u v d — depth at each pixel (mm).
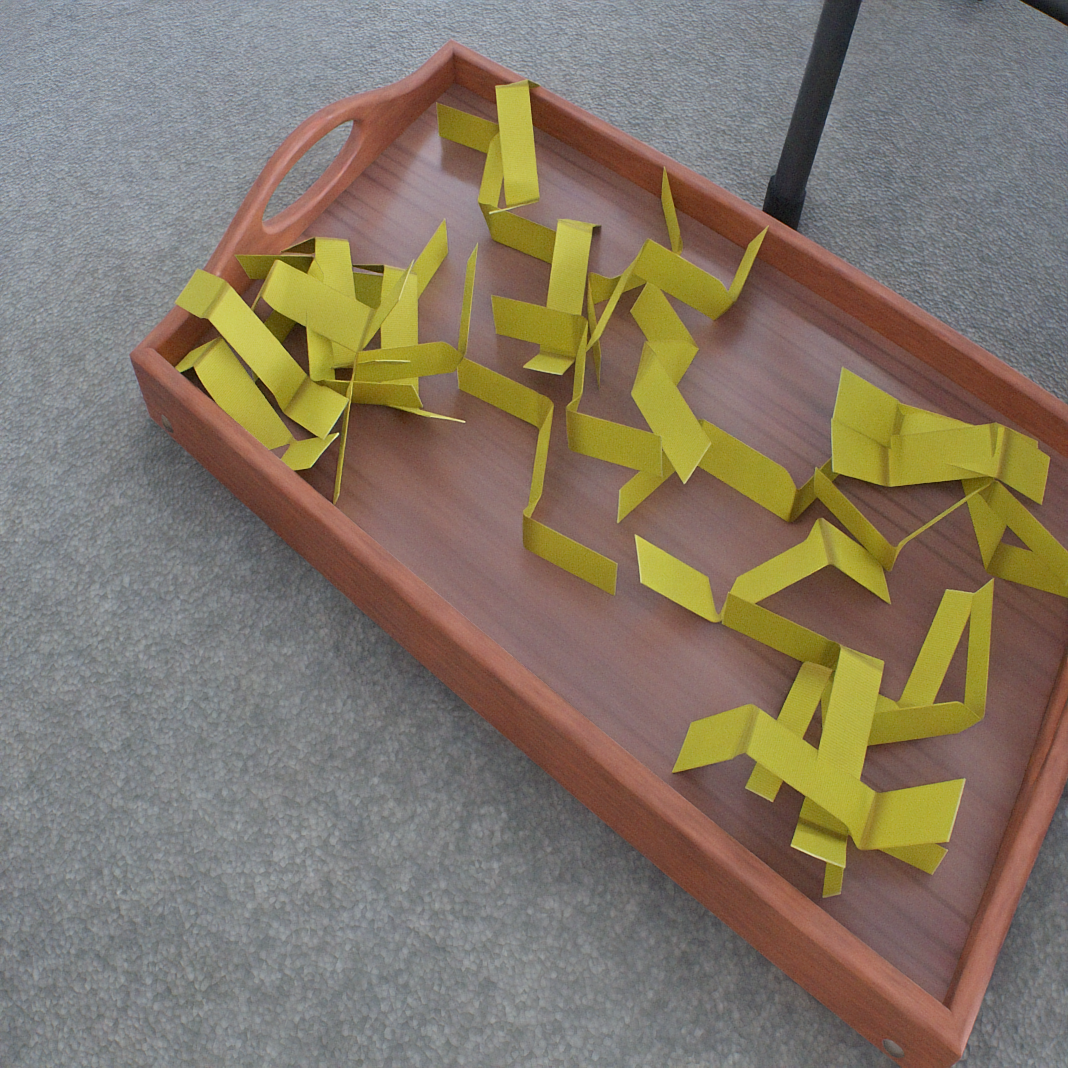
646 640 502
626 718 481
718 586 517
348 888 466
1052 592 513
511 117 628
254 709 510
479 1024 436
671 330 587
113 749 498
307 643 529
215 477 582
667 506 541
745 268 606
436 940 454
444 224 619
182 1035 430
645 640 502
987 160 728
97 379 621
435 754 499
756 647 499
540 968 448
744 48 790
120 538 561
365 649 528
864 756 425
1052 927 451
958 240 682
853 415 526
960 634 471
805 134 634
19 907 455
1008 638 500
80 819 479
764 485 536
